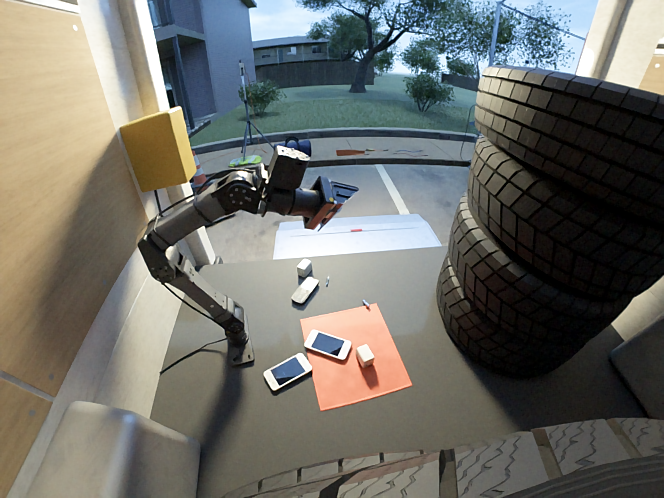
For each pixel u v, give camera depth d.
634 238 0.242
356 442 0.519
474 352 0.627
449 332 0.721
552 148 0.282
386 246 1.991
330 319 0.811
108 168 0.473
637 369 0.441
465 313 0.635
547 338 0.432
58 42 0.258
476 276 0.553
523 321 0.454
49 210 0.308
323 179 0.507
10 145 0.219
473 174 0.547
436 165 3.412
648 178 0.190
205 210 0.433
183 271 0.511
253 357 0.698
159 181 0.623
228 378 0.651
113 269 0.502
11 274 0.231
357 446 0.511
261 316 0.824
